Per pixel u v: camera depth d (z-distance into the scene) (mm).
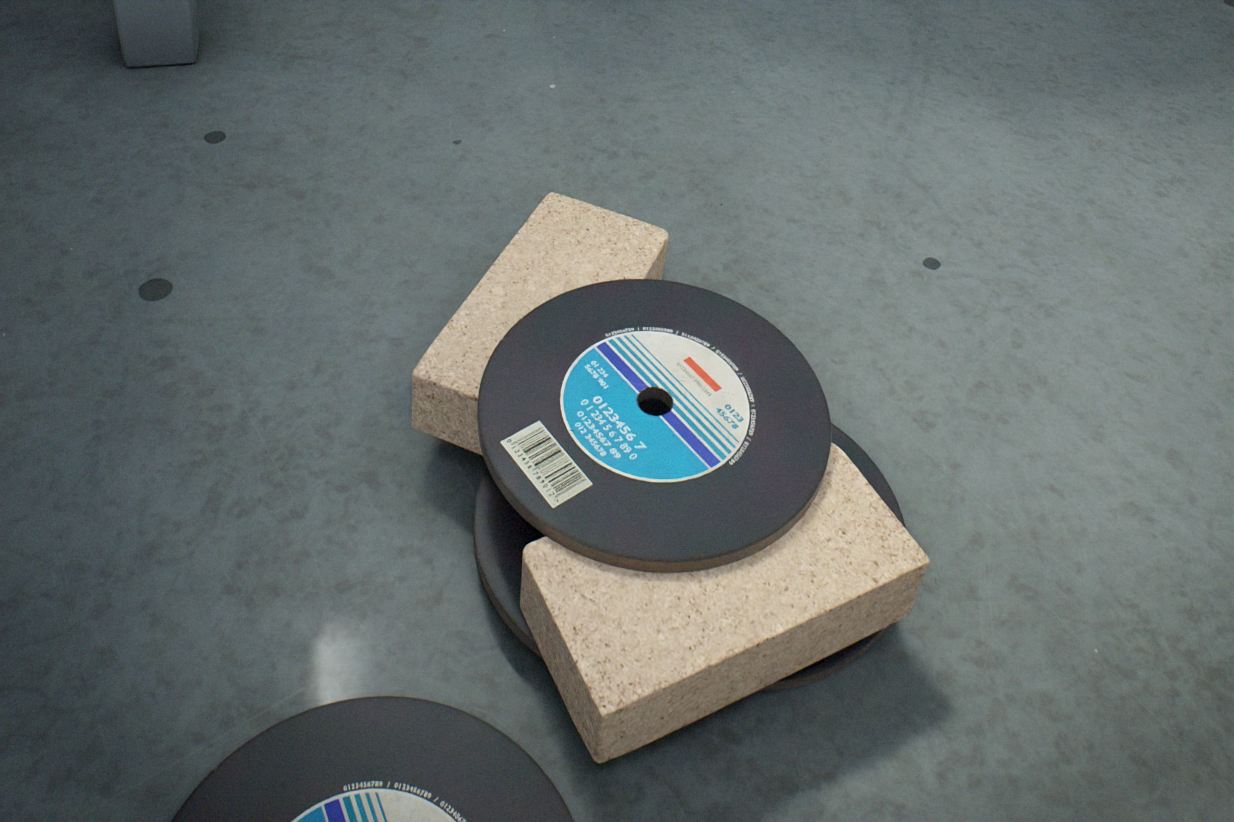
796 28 765
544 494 372
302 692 362
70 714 348
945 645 395
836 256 568
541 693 370
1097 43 781
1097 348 528
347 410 462
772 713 370
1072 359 520
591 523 365
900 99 699
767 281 548
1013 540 435
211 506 419
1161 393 506
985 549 430
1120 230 605
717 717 367
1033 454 471
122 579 390
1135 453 476
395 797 331
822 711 372
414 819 326
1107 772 359
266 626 381
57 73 649
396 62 688
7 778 330
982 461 466
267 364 479
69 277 512
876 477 448
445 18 738
